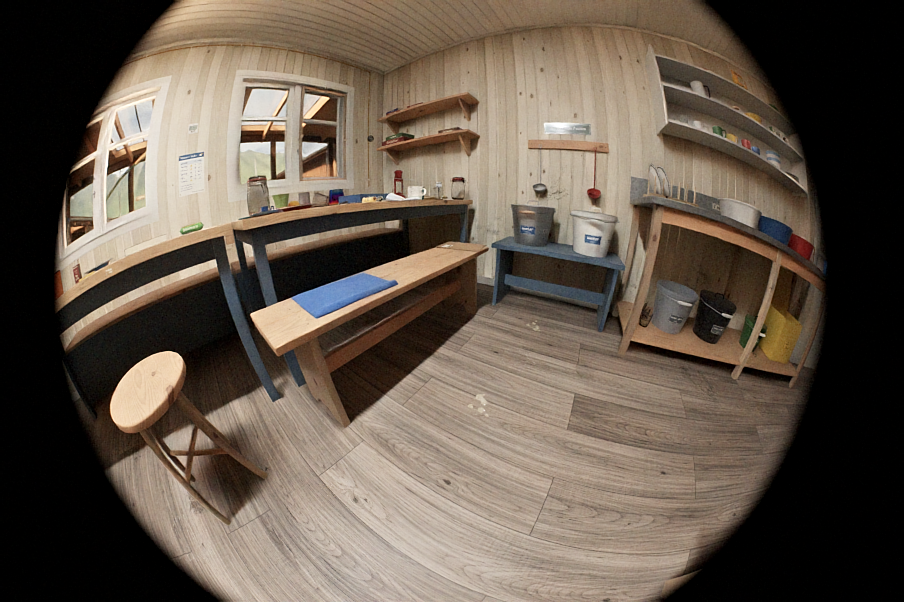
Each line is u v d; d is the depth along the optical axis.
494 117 1.512
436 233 2.188
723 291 0.824
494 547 0.311
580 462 0.516
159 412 0.165
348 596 0.142
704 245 0.888
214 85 0.674
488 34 1.191
